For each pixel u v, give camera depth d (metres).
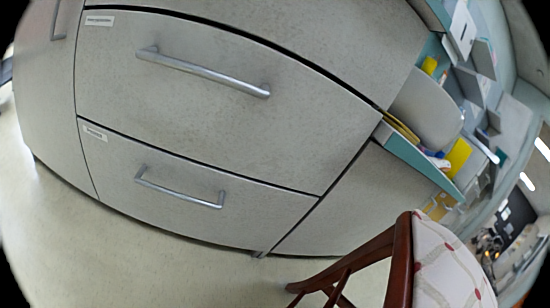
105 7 0.106
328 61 0.169
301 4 0.132
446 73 0.586
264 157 0.237
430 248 0.118
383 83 0.185
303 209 0.315
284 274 0.476
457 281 0.066
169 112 0.185
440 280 0.076
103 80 0.141
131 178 0.240
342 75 0.179
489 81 0.612
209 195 0.273
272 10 0.135
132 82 0.154
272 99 0.191
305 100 0.195
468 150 0.356
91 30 0.095
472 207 0.793
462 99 0.737
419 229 0.155
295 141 0.226
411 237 0.154
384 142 0.210
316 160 0.248
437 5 0.092
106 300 0.164
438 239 0.129
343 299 0.272
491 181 0.490
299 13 0.138
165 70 0.156
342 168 0.263
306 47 0.160
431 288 0.073
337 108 0.203
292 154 0.238
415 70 0.246
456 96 0.726
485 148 0.383
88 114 0.160
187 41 0.142
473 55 0.503
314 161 0.249
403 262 0.120
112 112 0.169
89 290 0.147
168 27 0.129
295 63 0.169
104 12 0.089
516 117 0.479
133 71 0.147
